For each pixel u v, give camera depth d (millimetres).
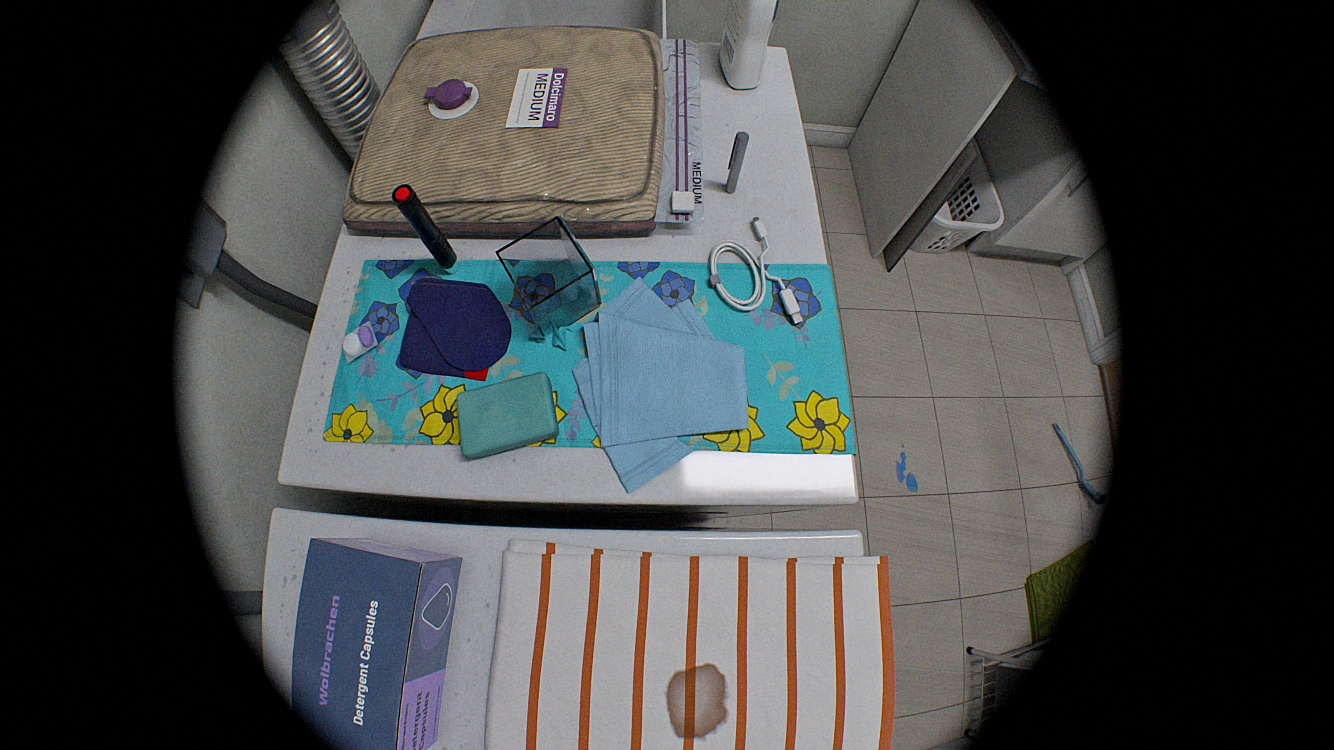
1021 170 1351
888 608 397
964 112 1083
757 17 514
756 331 491
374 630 313
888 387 1500
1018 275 1667
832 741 356
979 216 1554
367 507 785
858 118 1719
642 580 404
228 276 442
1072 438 1436
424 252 524
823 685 374
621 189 492
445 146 511
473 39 583
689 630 391
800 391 467
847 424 456
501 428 421
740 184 561
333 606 317
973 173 1575
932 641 1227
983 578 1285
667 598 399
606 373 460
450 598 386
